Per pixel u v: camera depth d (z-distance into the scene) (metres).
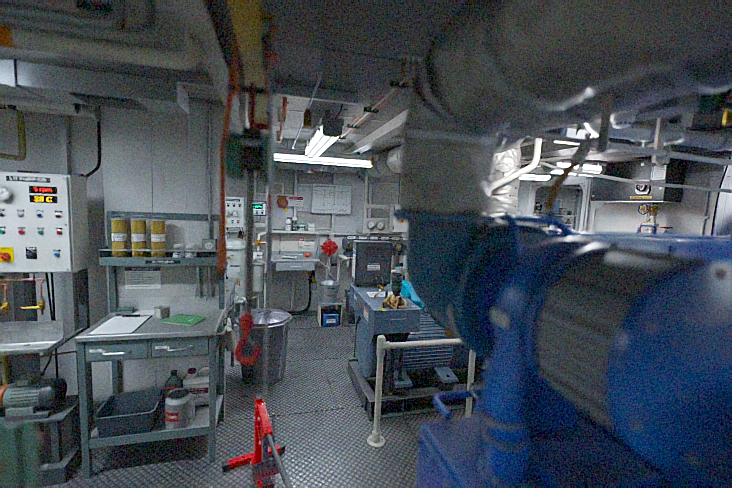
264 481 1.924
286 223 4.601
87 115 2.102
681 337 0.607
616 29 0.499
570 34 0.551
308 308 5.002
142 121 2.221
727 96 1.308
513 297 0.871
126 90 1.550
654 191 3.169
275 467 1.949
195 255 2.334
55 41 1.099
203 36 1.161
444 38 0.849
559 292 0.764
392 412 2.722
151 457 2.160
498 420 0.891
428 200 1.040
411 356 2.826
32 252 1.929
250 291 1.172
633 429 0.622
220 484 1.981
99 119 2.147
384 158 3.966
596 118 1.460
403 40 1.346
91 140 2.377
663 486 0.988
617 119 1.735
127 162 2.226
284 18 1.223
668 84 1.070
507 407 0.877
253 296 4.680
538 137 1.403
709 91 1.027
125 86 1.548
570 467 0.954
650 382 0.608
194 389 2.321
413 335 2.880
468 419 1.257
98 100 1.602
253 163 1.075
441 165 1.022
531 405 1.067
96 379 2.555
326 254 4.904
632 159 3.253
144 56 1.167
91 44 1.123
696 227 3.062
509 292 0.885
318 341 4.064
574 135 2.001
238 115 2.256
